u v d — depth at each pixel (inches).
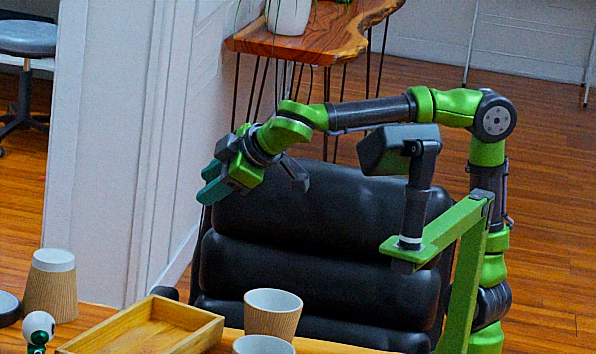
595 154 273.03
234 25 188.49
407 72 315.33
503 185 91.70
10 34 226.48
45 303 102.39
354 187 117.12
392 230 116.91
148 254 172.15
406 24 326.65
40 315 92.93
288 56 194.36
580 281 209.40
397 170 73.72
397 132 72.26
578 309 199.23
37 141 238.56
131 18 159.10
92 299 169.71
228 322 118.96
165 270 182.29
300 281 118.46
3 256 191.46
